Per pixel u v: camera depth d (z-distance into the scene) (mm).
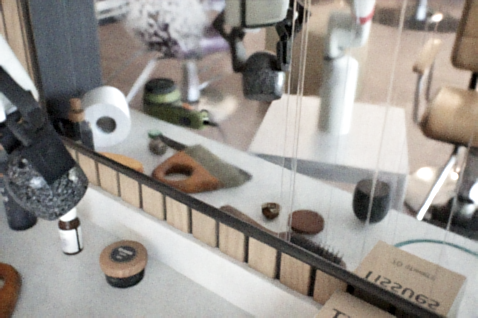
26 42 816
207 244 724
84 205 873
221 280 717
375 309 551
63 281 750
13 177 470
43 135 445
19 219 837
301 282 637
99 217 857
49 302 713
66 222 776
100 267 739
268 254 655
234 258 699
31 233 845
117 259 735
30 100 409
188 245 734
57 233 847
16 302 697
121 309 706
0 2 827
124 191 802
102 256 740
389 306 571
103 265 724
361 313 545
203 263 728
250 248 671
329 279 607
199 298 729
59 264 782
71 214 773
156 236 775
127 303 716
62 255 800
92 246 821
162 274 770
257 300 686
